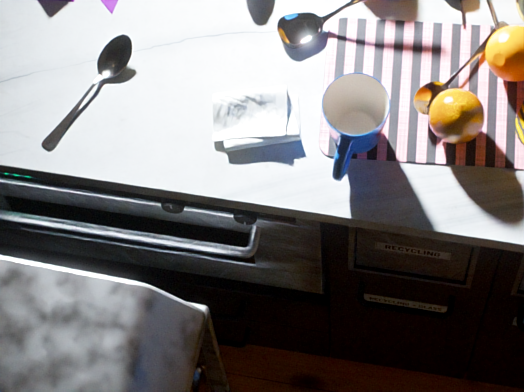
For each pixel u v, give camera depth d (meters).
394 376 2.810
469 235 1.999
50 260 2.504
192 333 1.905
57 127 2.081
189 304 1.910
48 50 2.132
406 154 2.046
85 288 1.869
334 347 2.666
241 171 2.048
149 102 2.094
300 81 2.097
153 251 2.357
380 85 1.964
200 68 2.111
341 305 2.438
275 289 2.468
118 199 2.170
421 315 2.288
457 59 2.098
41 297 1.867
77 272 1.878
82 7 2.157
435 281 2.247
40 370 1.831
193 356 1.902
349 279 2.312
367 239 2.152
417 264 2.210
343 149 1.953
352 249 2.183
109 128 2.081
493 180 2.028
